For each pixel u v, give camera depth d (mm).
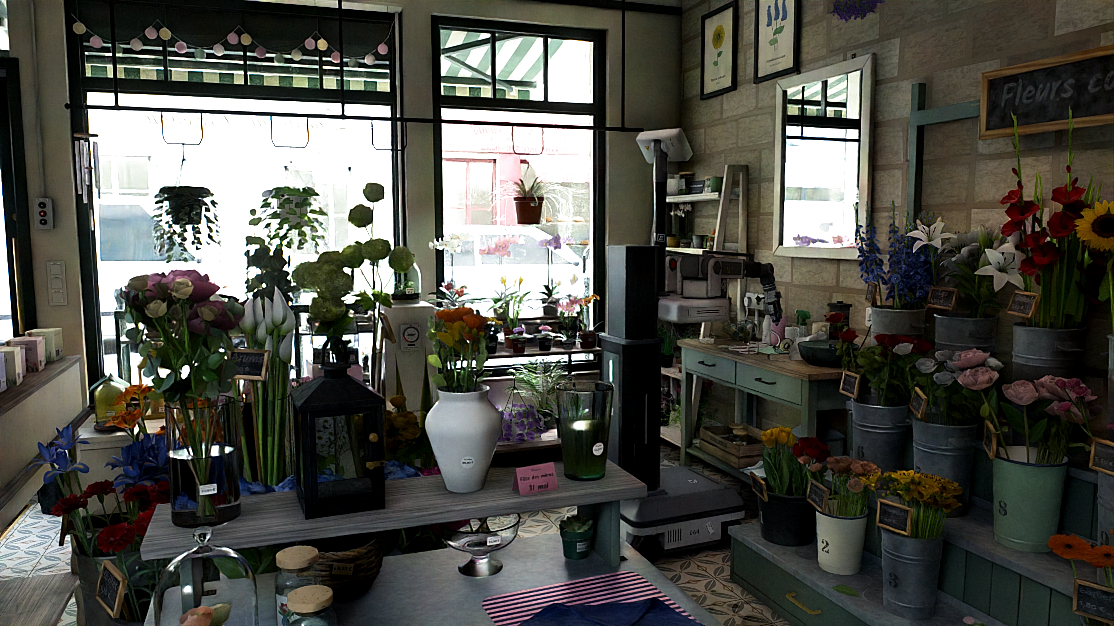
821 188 3848
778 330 4052
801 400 3349
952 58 3107
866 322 3561
